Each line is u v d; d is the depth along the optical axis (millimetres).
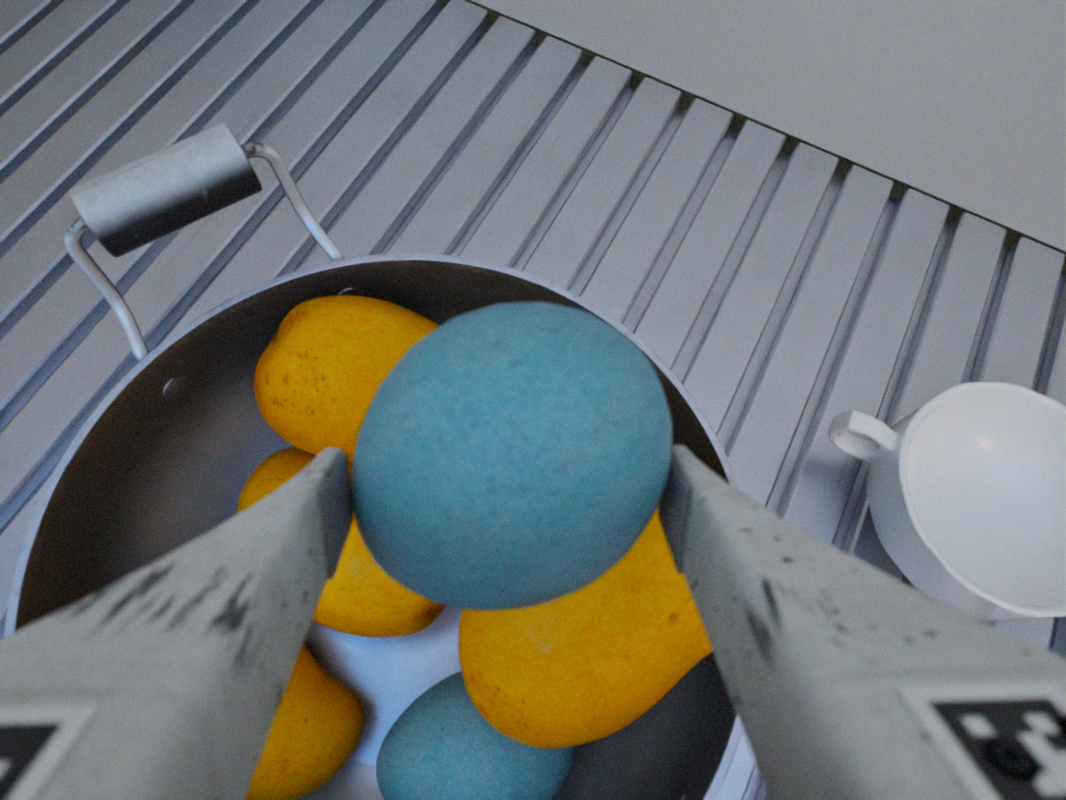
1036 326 398
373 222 402
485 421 111
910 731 69
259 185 261
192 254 388
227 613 87
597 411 112
